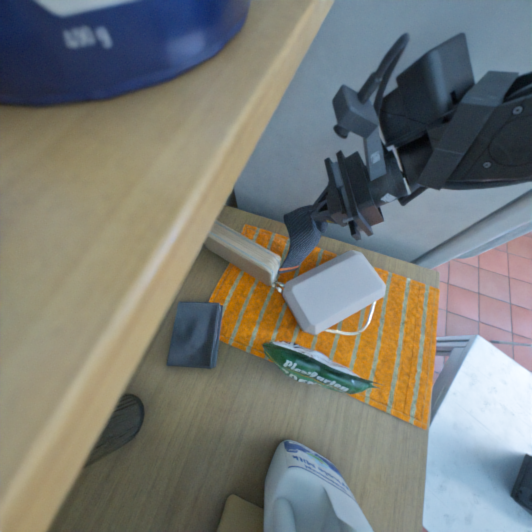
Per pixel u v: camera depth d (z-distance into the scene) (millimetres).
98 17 65
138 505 336
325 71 267
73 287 56
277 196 514
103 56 72
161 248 61
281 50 99
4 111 81
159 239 61
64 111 81
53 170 70
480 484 423
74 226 63
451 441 448
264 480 349
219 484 346
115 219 64
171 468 353
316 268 441
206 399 390
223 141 76
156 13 71
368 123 181
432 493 417
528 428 458
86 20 65
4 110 81
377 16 213
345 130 197
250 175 482
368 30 224
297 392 396
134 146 75
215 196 79
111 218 64
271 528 251
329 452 363
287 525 221
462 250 460
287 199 511
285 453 319
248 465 356
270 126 359
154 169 71
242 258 398
